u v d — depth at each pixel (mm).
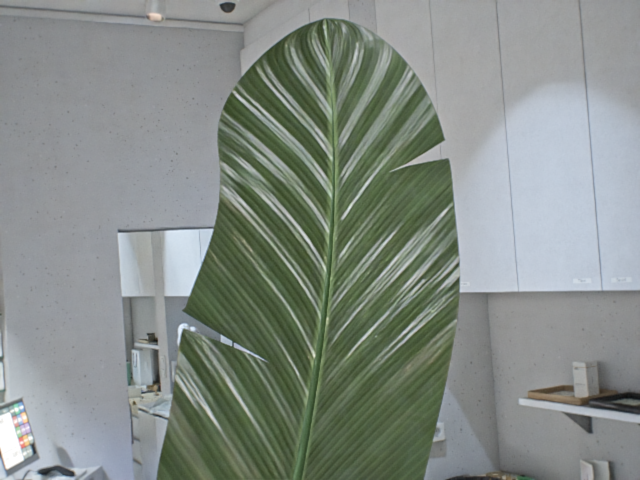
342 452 695
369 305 733
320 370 737
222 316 767
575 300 3342
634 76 2461
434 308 702
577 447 3371
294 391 737
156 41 4573
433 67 3273
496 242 3010
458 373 3698
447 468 3644
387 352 711
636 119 2462
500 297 3720
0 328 4346
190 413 752
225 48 4758
